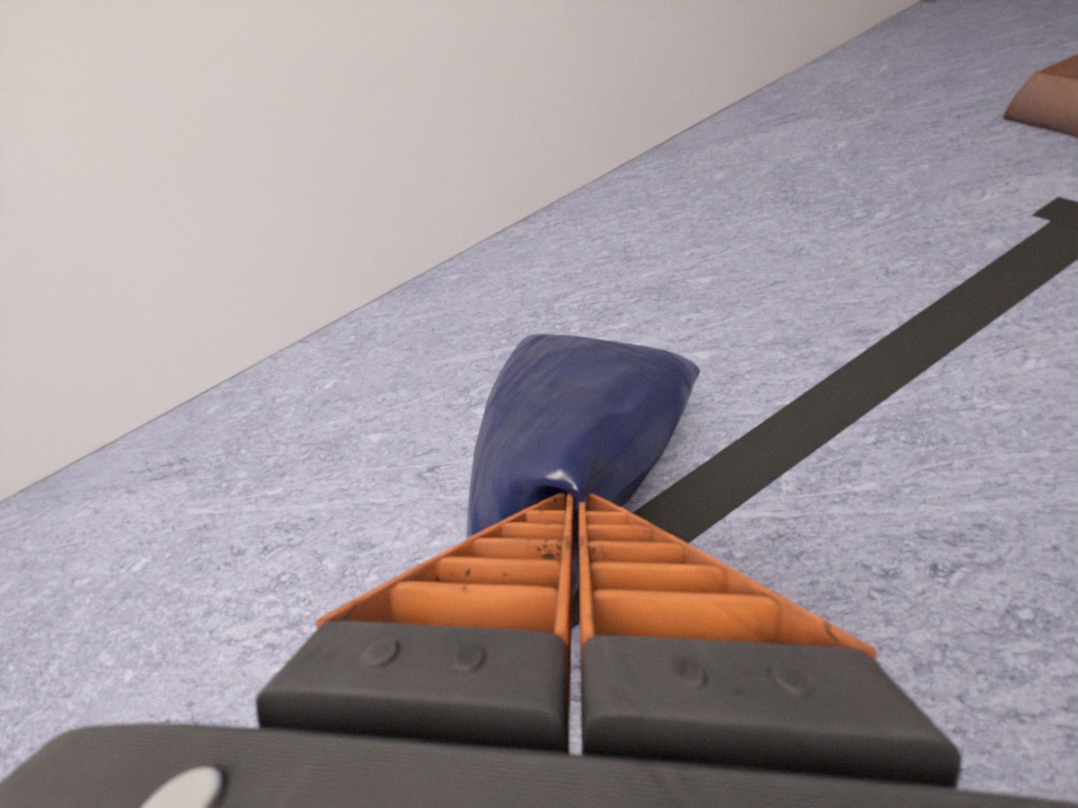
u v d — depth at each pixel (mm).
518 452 135
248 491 292
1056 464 194
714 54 417
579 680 185
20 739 225
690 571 74
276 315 359
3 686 245
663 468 235
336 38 264
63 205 250
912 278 275
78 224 259
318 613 229
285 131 281
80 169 244
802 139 400
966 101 377
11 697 240
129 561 279
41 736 223
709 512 215
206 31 235
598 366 177
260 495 288
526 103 352
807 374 250
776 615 63
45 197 244
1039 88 323
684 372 183
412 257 390
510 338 326
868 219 316
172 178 267
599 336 306
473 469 165
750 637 64
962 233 288
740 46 426
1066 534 178
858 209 325
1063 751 143
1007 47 415
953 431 213
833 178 354
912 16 503
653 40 374
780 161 386
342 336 376
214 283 319
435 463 271
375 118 303
